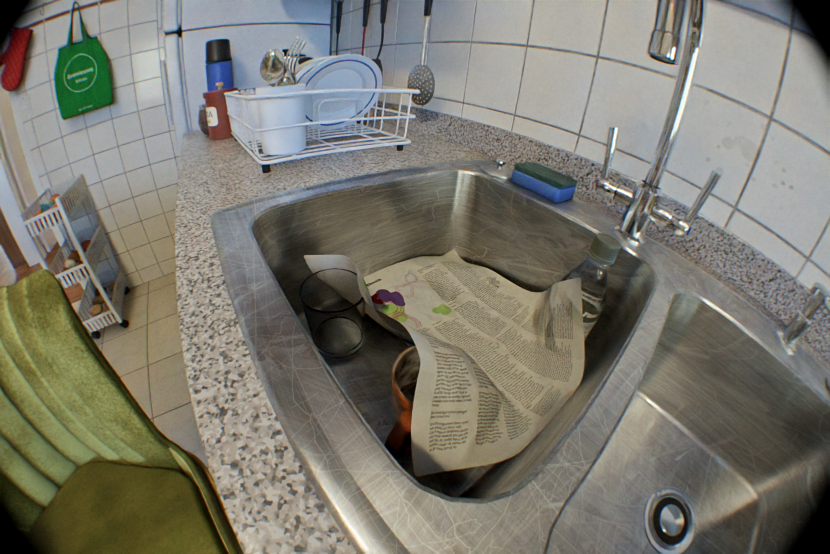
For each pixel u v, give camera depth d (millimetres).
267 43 795
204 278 216
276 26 773
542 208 409
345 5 817
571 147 478
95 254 961
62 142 751
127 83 860
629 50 319
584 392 203
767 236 243
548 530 97
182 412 891
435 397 219
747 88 199
